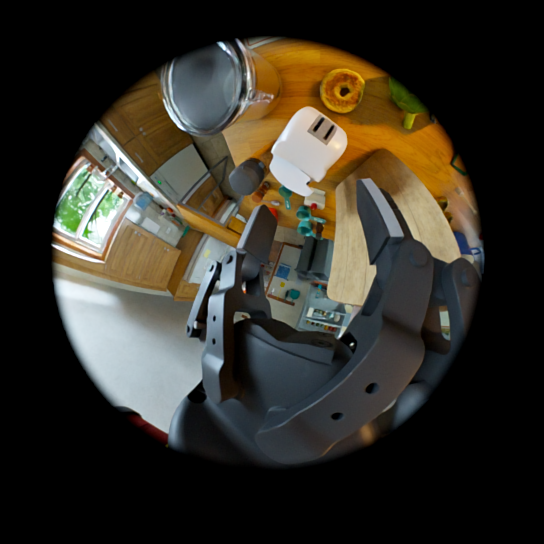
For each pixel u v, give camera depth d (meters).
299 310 2.228
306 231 0.589
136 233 0.706
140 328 0.491
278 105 0.111
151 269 1.018
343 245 0.194
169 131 0.405
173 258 1.389
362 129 0.088
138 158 0.314
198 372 0.512
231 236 1.021
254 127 0.187
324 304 2.154
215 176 1.429
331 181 0.282
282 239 2.823
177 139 0.552
